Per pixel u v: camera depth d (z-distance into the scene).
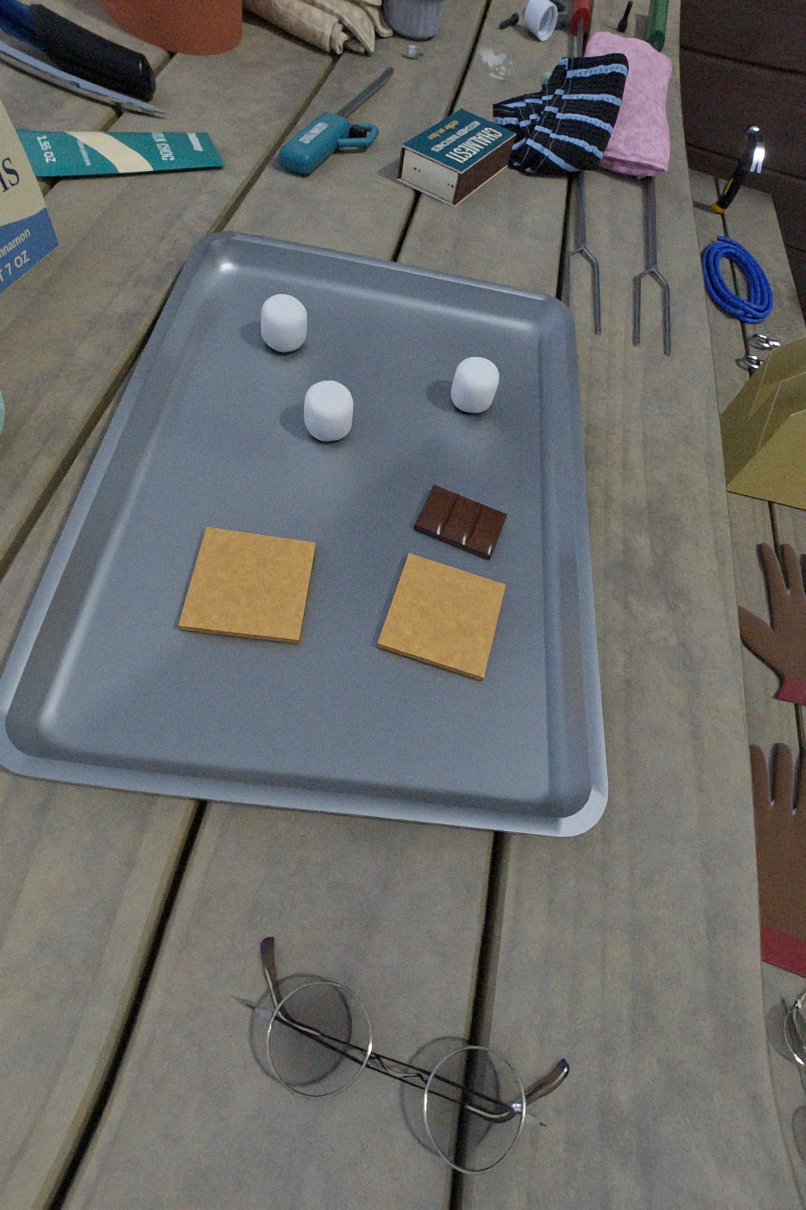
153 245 0.494
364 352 0.469
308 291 0.492
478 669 0.351
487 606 0.371
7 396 0.398
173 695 0.321
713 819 0.342
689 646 0.395
